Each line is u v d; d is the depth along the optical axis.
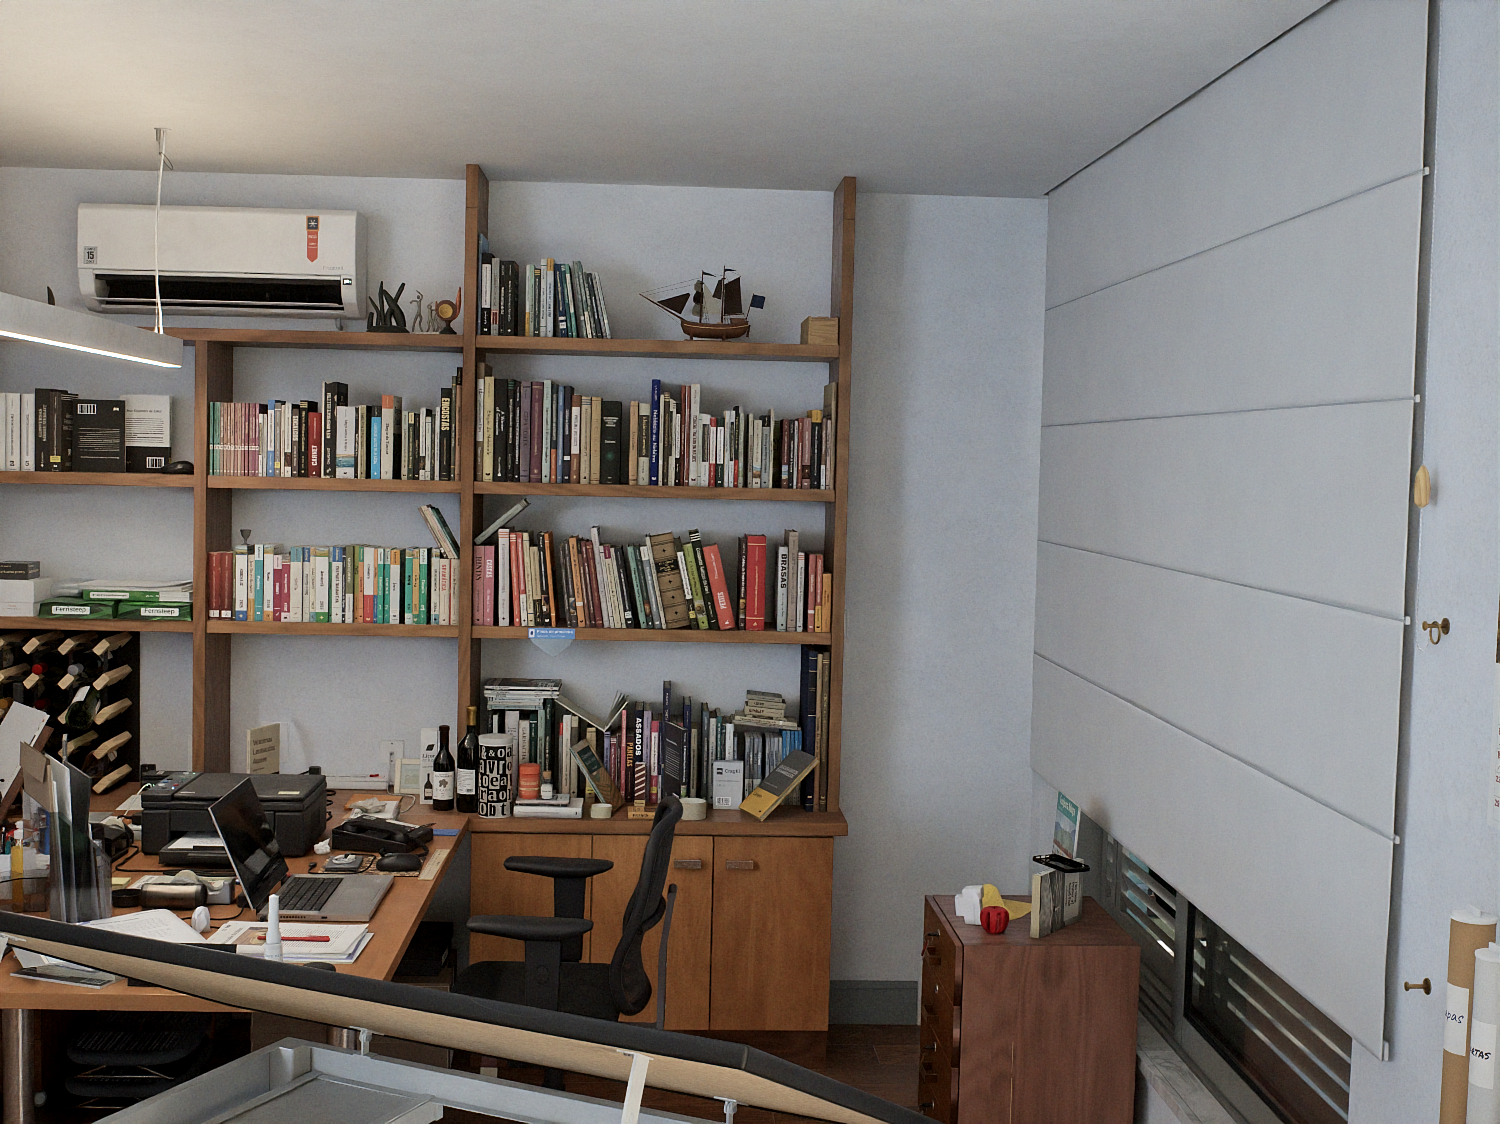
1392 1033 2.747
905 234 5.301
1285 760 3.174
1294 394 3.169
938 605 5.371
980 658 5.388
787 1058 5.008
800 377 5.308
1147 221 4.158
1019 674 5.397
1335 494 2.966
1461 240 2.569
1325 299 3.028
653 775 5.144
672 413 5.013
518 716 5.123
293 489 4.956
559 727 5.329
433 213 5.220
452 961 5.016
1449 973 2.332
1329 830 2.959
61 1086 4.707
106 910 3.554
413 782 5.189
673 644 5.333
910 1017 5.431
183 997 3.201
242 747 5.280
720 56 3.533
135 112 4.258
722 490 5.022
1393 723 2.711
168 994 3.200
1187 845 3.745
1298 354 3.152
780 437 5.126
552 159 4.823
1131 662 4.220
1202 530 3.690
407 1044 4.813
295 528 5.251
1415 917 2.676
